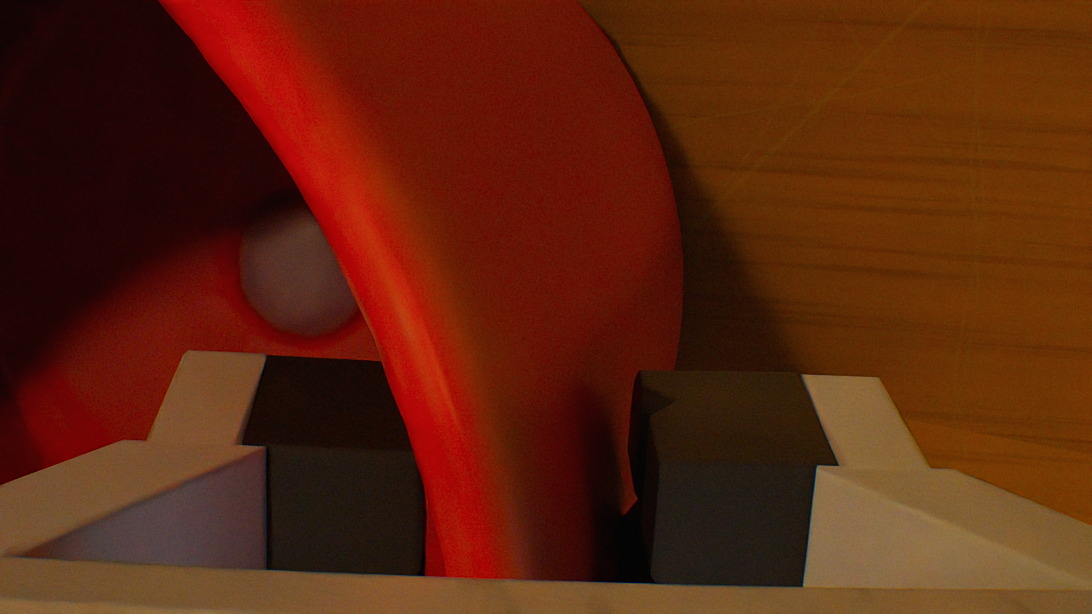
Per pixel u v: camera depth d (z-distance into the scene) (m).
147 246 0.189
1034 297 0.172
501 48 0.119
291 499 0.099
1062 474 0.175
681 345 0.183
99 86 0.186
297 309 0.183
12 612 0.059
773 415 0.106
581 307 0.111
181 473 0.093
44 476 0.091
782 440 0.102
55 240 0.192
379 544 0.100
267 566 0.100
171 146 0.185
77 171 0.189
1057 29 0.165
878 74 0.171
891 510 0.094
